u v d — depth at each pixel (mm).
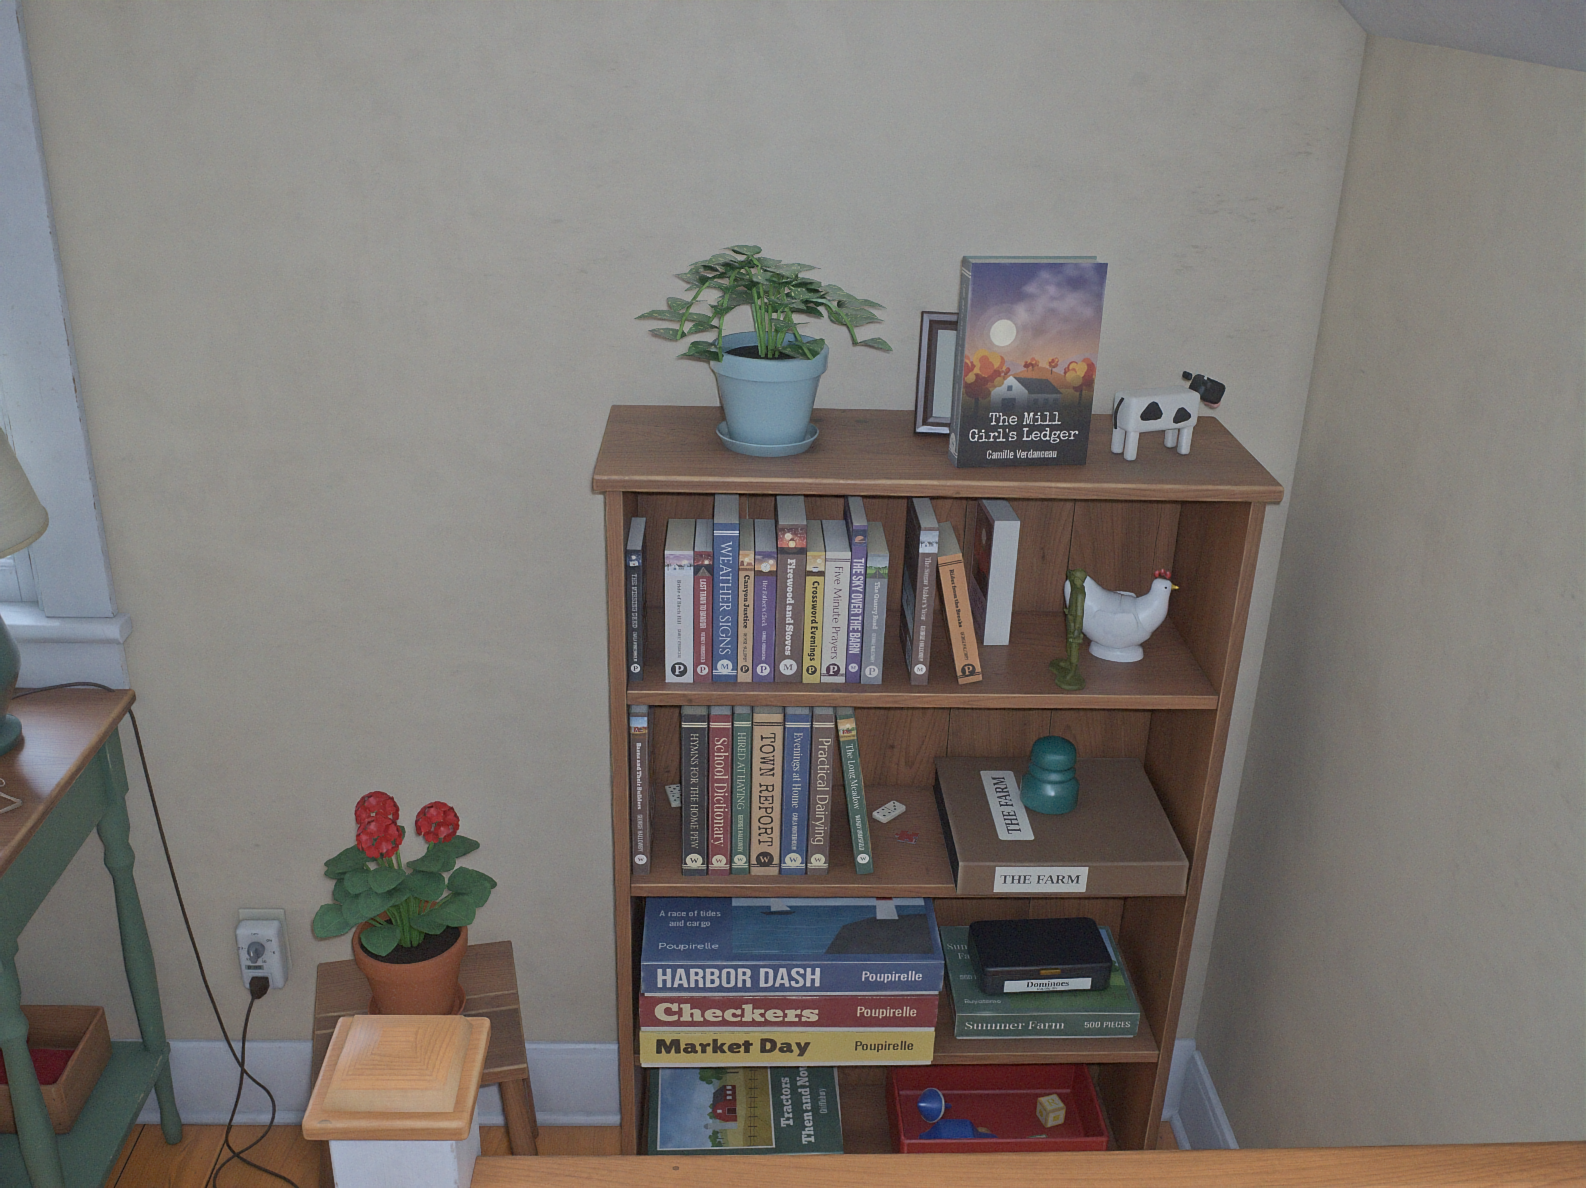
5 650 1856
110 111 1791
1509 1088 1456
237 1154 2326
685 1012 1994
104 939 2279
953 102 1833
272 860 2233
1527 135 1445
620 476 1692
